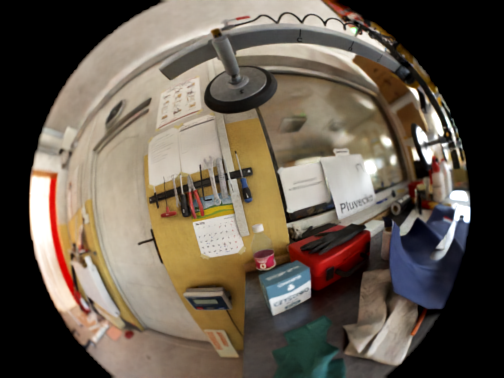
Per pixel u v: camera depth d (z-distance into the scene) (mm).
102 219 600
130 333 397
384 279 155
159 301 616
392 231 194
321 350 88
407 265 113
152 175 512
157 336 549
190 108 508
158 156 511
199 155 514
